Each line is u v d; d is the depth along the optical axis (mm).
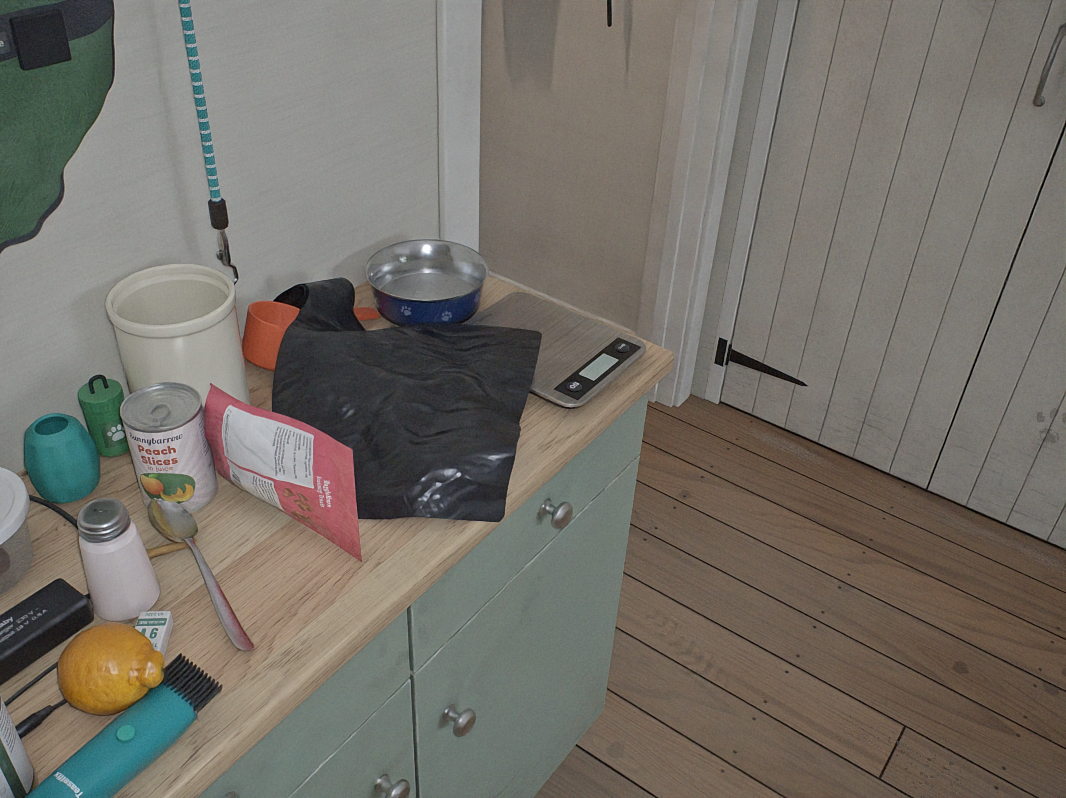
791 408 2445
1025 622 2022
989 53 1808
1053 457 2100
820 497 2302
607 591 1455
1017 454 2146
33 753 753
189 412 926
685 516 2229
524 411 1124
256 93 1069
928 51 1871
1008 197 1907
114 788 715
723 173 2195
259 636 851
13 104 799
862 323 2220
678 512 2239
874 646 1954
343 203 1248
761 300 2350
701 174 2178
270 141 1111
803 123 2082
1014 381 2072
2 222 853
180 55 974
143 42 936
